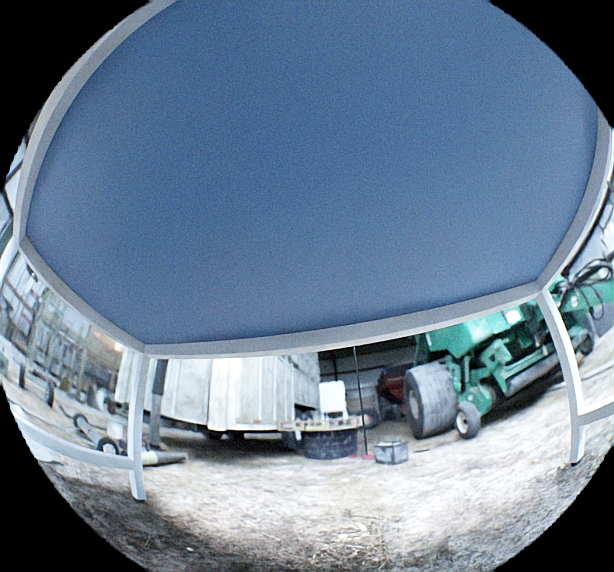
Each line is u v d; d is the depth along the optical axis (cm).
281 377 274.5
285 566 15.6
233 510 49.9
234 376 165.5
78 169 12.1
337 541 30.7
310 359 491.1
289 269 37.2
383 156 21.3
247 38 8.4
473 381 179.0
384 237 32.3
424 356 399.8
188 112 14.1
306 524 44.5
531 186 20.9
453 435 167.2
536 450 35.4
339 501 68.7
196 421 141.9
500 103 11.6
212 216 26.5
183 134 16.1
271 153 20.5
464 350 180.5
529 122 11.7
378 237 32.2
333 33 8.9
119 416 205.3
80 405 113.6
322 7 5.7
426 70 11.4
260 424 180.1
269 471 133.2
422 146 19.8
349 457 181.8
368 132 18.9
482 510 21.8
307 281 40.3
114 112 9.3
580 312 116.4
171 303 43.6
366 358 1416.6
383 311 52.3
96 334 340.8
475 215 28.1
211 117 15.5
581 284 75.9
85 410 108.9
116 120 10.4
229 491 73.2
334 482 103.0
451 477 63.5
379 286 43.2
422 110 15.9
